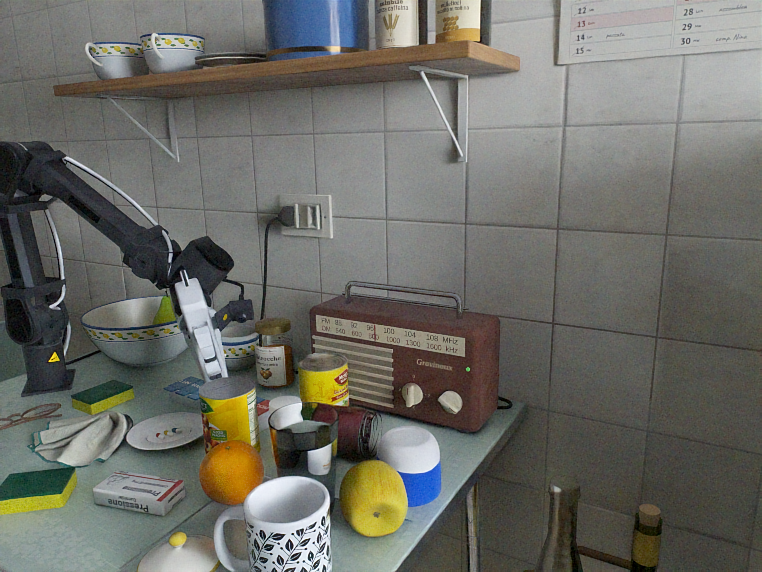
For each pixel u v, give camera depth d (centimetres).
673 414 87.4
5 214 99.5
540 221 91.0
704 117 77.1
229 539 65.9
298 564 54.4
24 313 101.5
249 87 103.2
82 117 140.3
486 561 110.3
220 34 114.0
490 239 95.7
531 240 92.3
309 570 55.1
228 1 111.3
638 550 68.3
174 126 124.8
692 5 74.7
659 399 88.0
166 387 100.2
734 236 78.4
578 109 84.6
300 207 112.7
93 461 81.4
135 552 64.2
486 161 93.1
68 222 152.5
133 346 111.4
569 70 84.1
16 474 75.7
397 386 91.2
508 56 82.2
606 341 90.0
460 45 70.9
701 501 88.2
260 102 112.9
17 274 102.0
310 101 107.1
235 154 118.9
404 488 65.8
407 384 89.1
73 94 109.4
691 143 78.5
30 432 91.8
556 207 89.3
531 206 91.1
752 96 74.0
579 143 85.6
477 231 96.5
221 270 95.0
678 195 80.7
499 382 100.6
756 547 85.7
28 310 101.4
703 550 89.7
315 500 60.1
